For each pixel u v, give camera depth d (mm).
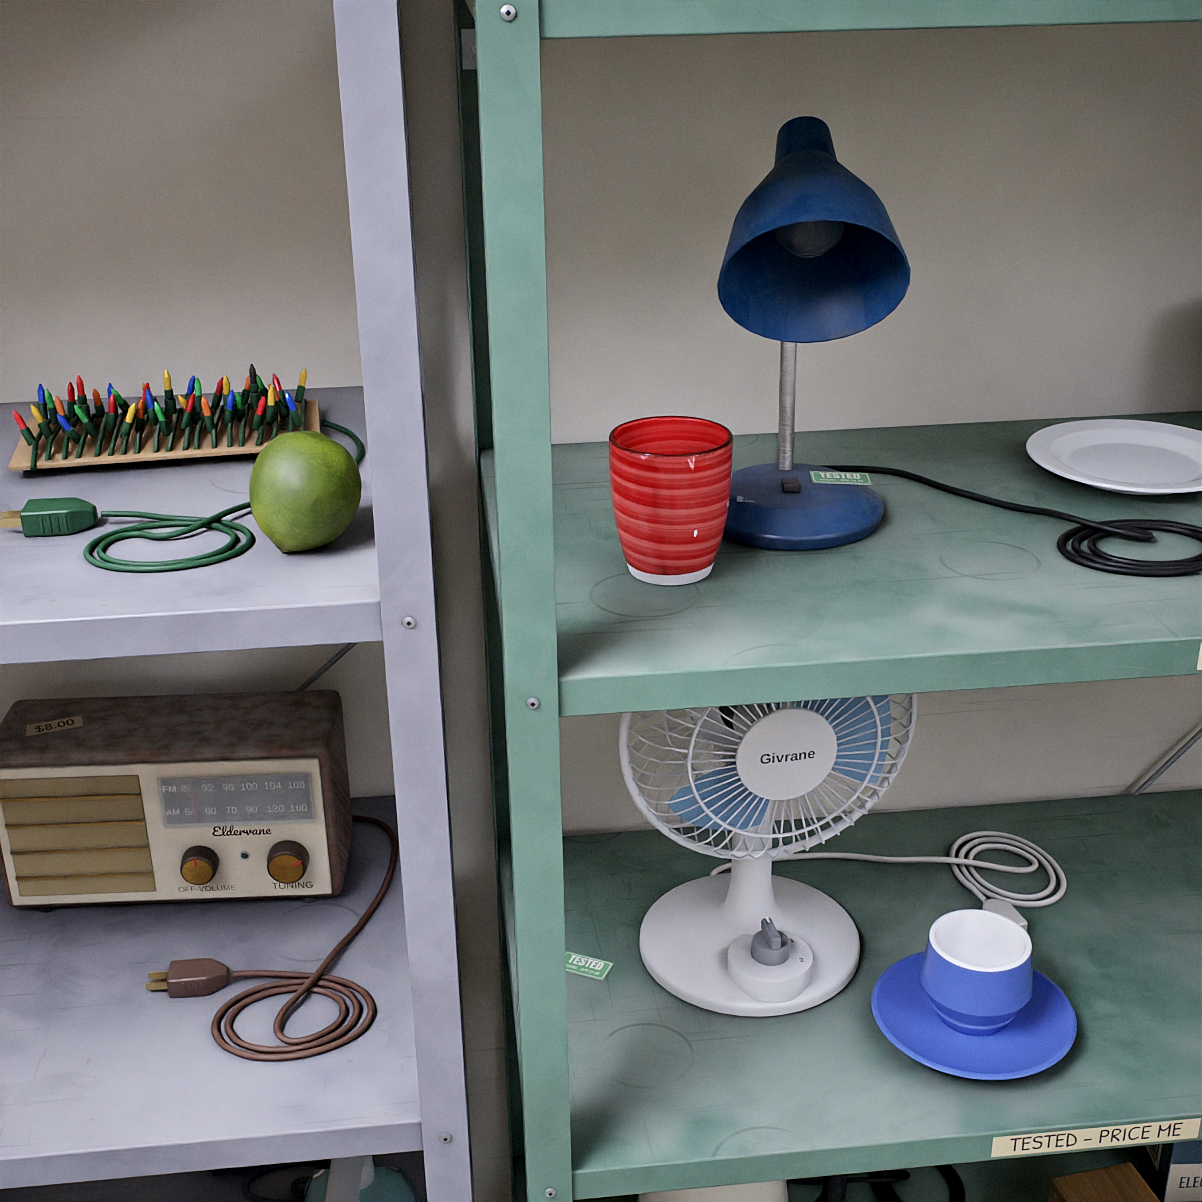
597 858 1512
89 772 1277
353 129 832
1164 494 1248
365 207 850
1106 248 1380
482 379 1352
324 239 1304
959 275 1376
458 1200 1146
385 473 912
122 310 1310
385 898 1357
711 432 1115
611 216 1322
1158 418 1417
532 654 971
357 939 1305
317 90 1256
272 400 1191
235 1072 1163
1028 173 1346
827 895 1453
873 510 1186
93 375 1330
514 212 859
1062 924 1408
